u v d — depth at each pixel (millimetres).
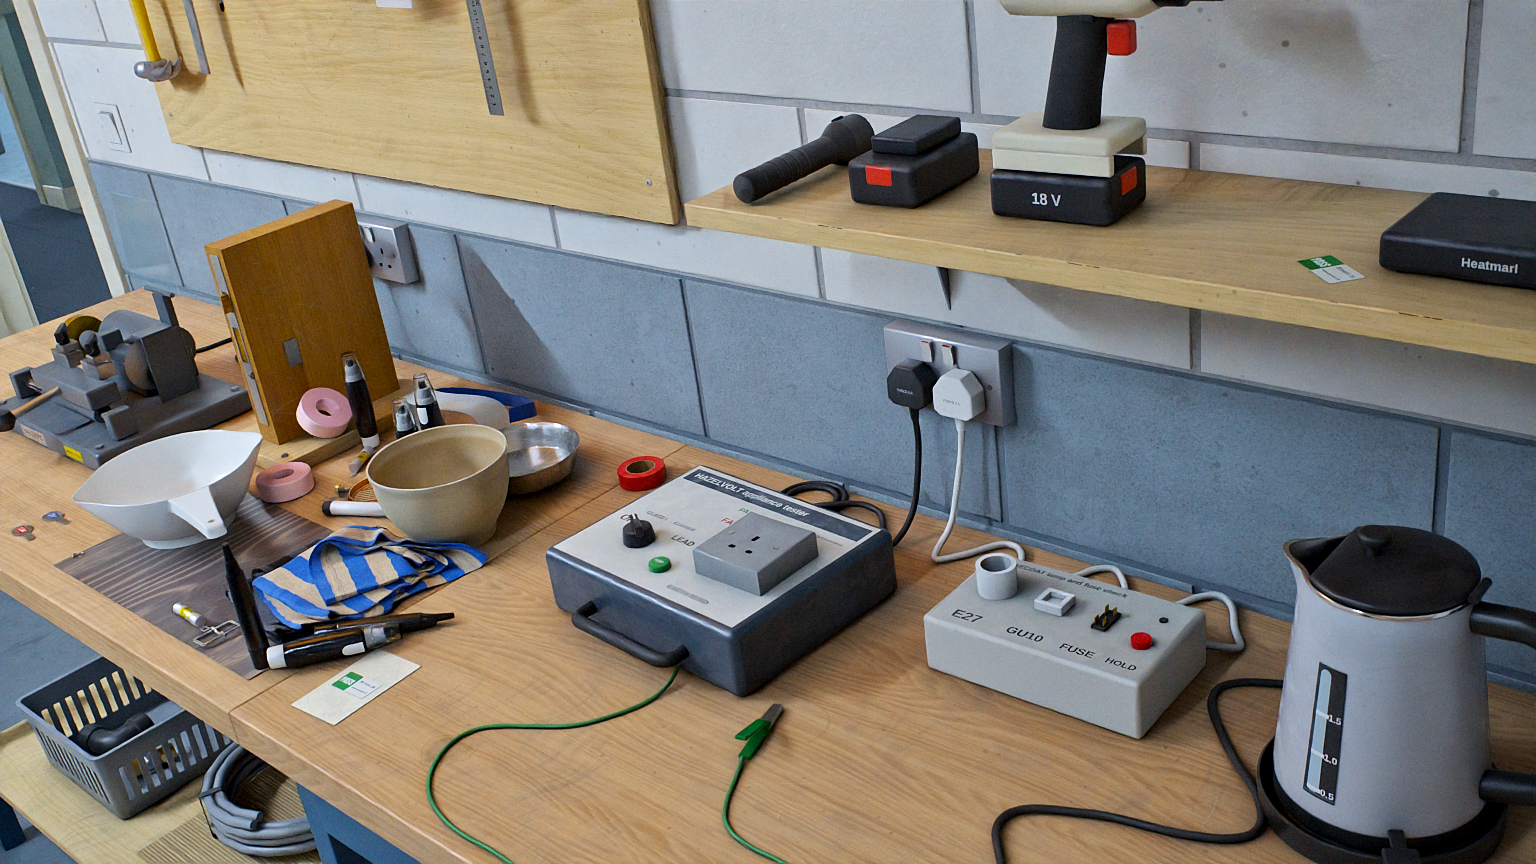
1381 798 1095
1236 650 1379
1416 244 1026
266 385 2002
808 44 1547
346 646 1558
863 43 1499
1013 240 1208
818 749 1335
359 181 2232
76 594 1774
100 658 2727
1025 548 1595
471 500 1692
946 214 1288
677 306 1857
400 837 1336
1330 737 1102
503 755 1386
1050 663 1317
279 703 1511
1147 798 1224
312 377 2051
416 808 1333
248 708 1510
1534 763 1203
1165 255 1135
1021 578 1432
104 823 2515
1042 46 1364
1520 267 986
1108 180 1191
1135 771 1255
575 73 1768
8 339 2663
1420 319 982
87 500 1838
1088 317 1451
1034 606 1380
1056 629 1349
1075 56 1179
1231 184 1263
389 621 1592
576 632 1559
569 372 2070
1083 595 1392
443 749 1400
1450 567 1072
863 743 1335
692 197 1759
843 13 1500
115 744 2656
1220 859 1152
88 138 2804
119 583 1782
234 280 1938
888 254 1269
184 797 2551
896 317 1624
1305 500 1372
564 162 1849
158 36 2409
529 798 1325
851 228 1287
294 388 2034
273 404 2015
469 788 1349
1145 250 1150
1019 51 1382
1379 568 1079
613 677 1477
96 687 2729
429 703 1477
